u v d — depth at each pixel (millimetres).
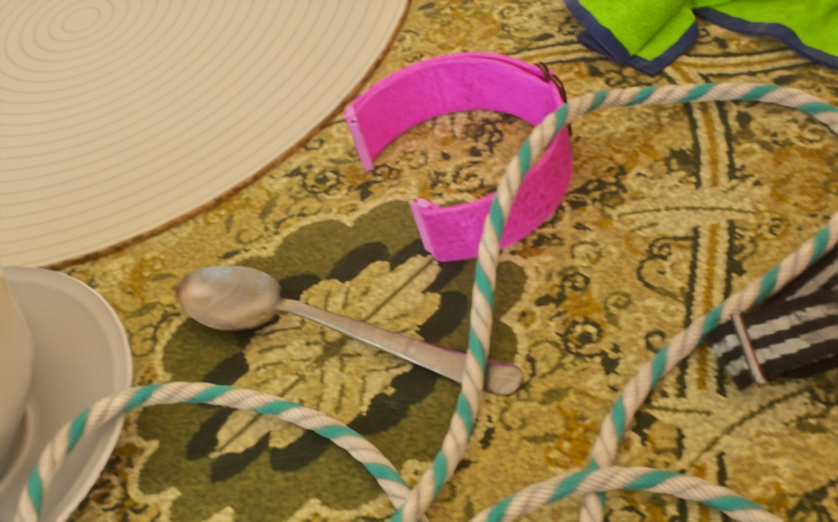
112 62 541
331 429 370
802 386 349
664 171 421
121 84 528
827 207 393
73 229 468
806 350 332
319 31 520
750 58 450
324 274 425
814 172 404
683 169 419
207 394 379
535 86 431
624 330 378
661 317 378
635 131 438
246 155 474
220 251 446
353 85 489
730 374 343
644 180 420
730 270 384
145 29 553
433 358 383
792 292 371
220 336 416
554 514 340
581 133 444
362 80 491
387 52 503
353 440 365
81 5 581
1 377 349
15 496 378
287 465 373
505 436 361
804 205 395
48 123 520
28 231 474
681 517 330
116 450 393
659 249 397
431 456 363
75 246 461
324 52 509
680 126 434
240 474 375
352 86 488
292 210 452
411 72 448
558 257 405
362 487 361
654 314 379
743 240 391
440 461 348
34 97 536
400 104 455
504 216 387
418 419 373
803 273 375
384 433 372
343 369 394
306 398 389
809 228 388
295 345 406
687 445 345
